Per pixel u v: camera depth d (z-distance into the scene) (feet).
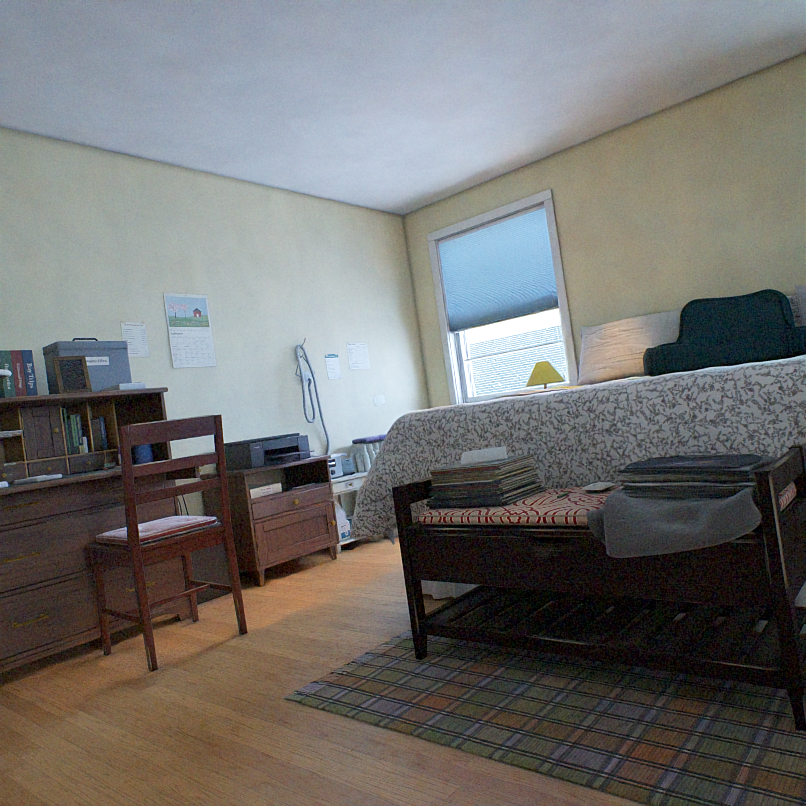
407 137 12.656
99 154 11.312
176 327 12.034
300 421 14.039
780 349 10.091
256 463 11.459
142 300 11.597
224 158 12.441
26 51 8.391
